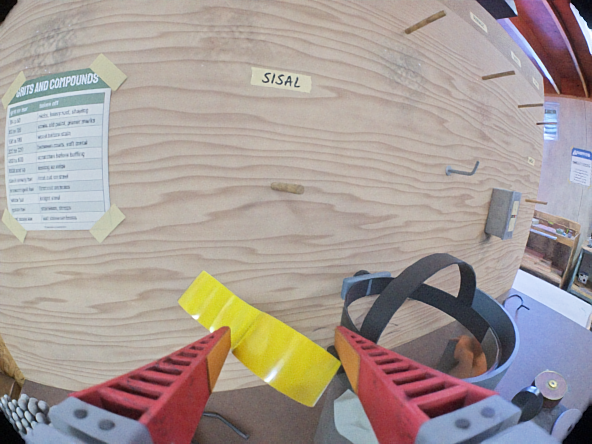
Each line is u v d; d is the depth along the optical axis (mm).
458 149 373
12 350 184
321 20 242
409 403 56
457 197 401
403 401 58
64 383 232
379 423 69
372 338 200
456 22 308
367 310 387
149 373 72
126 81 193
